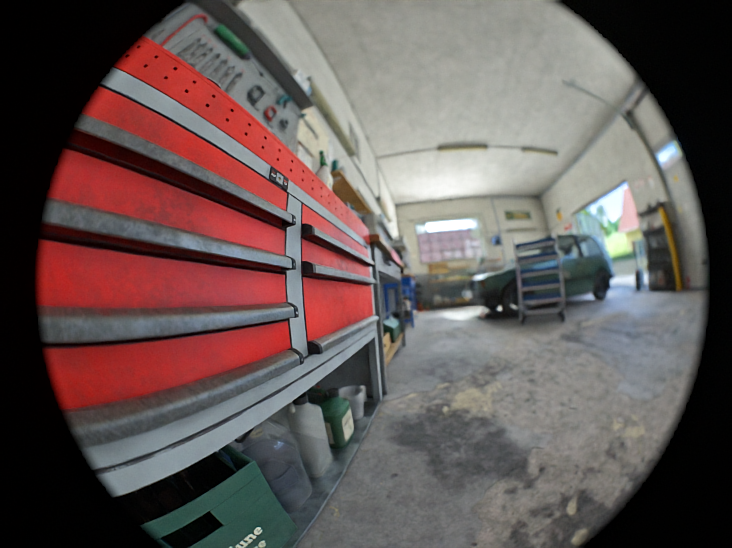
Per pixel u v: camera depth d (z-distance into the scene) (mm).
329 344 442
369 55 1476
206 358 173
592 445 174
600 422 229
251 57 417
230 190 200
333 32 1005
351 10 659
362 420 741
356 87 2100
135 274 94
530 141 2853
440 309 5812
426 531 177
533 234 5533
